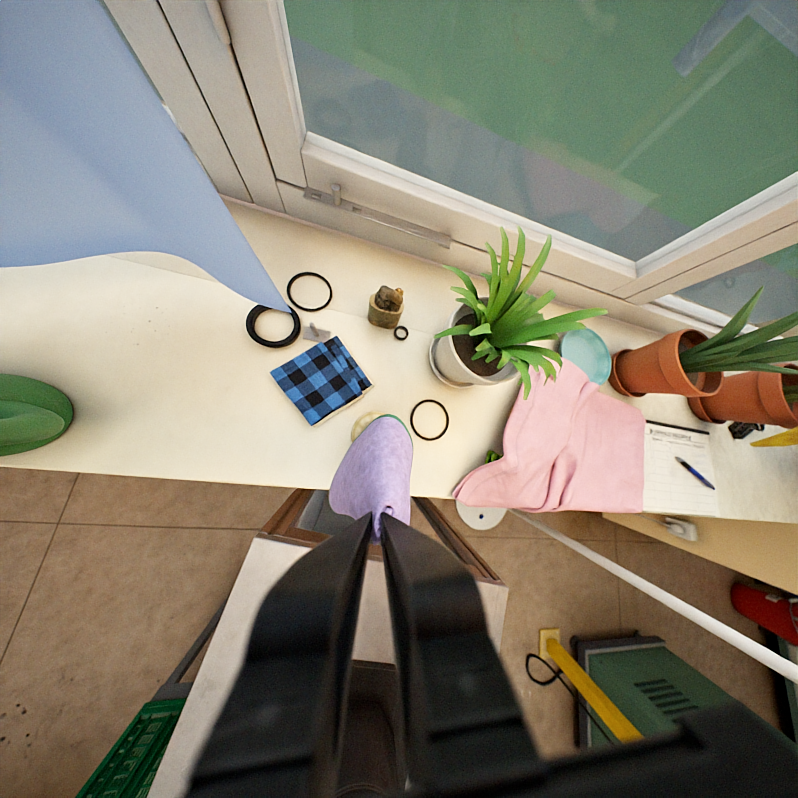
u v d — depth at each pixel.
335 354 0.344
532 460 0.364
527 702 1.066
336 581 0.054
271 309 0.340
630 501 0.434
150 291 0.305
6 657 0.706
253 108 0.245
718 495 0.512
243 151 0.286
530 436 0.365
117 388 0.278
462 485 0.356
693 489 0.483
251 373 0.318
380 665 0.312
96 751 0.719
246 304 0.332
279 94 0.231
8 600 0.727
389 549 0.083
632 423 0.466
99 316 0.286
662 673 1.033
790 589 0.707
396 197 0.319
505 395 0.417
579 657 1.095
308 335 0.344
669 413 0.518
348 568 0.061
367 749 0.252
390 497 0.121
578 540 1.284
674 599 0.469
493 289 0.236
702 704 0.922
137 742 0.436
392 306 0.313
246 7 0.183
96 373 0.276
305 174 0.307
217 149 0.288
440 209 0.327
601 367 0.472
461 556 0.481
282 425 0.316
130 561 0.813
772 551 0.747
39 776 0.683
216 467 0.289
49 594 0.751
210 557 0.870
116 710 0.744
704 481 0.486
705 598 1.440
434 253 0.407
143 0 0.185
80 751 0.711
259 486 0.950
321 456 0.322
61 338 0.273
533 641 1.122
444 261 0.423
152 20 0.194
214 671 0.272
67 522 0.791
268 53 0.205
